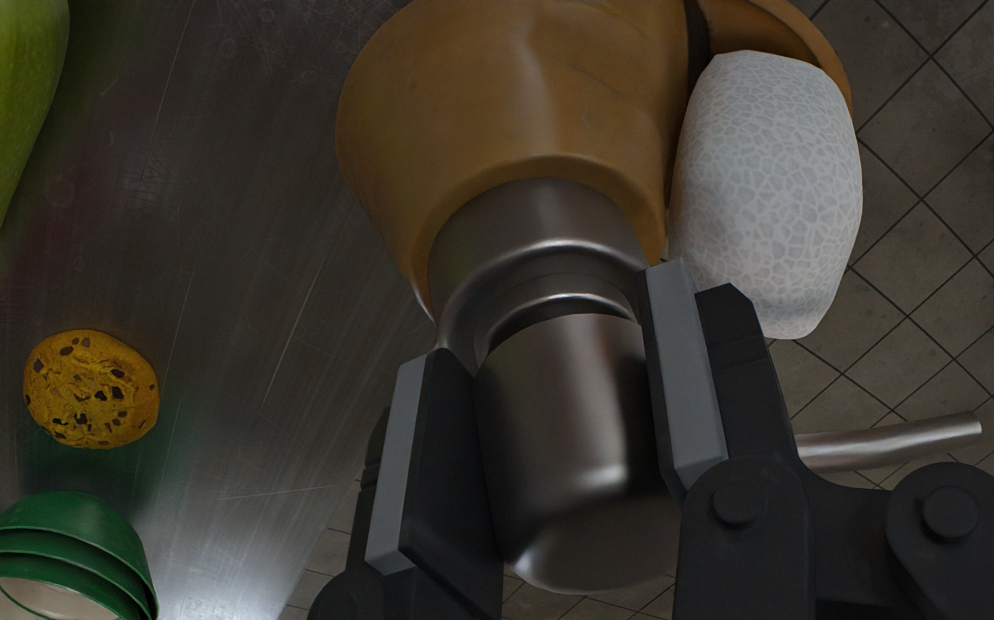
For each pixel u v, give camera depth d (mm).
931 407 1484
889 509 56
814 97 110
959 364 1362
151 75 211
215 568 509
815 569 63
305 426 397
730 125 108
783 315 127
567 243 101
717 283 126
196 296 311
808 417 1525
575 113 107
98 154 236
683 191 119
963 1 688
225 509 453
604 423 90
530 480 92
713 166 110
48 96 163
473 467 104
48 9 134
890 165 971
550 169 107
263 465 421
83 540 372
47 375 325
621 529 94
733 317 81
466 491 101
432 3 112
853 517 63
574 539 94
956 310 1233
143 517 451
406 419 97
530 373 97
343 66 223
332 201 277
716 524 65
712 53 140
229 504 449
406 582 89
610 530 94
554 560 99
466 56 109
